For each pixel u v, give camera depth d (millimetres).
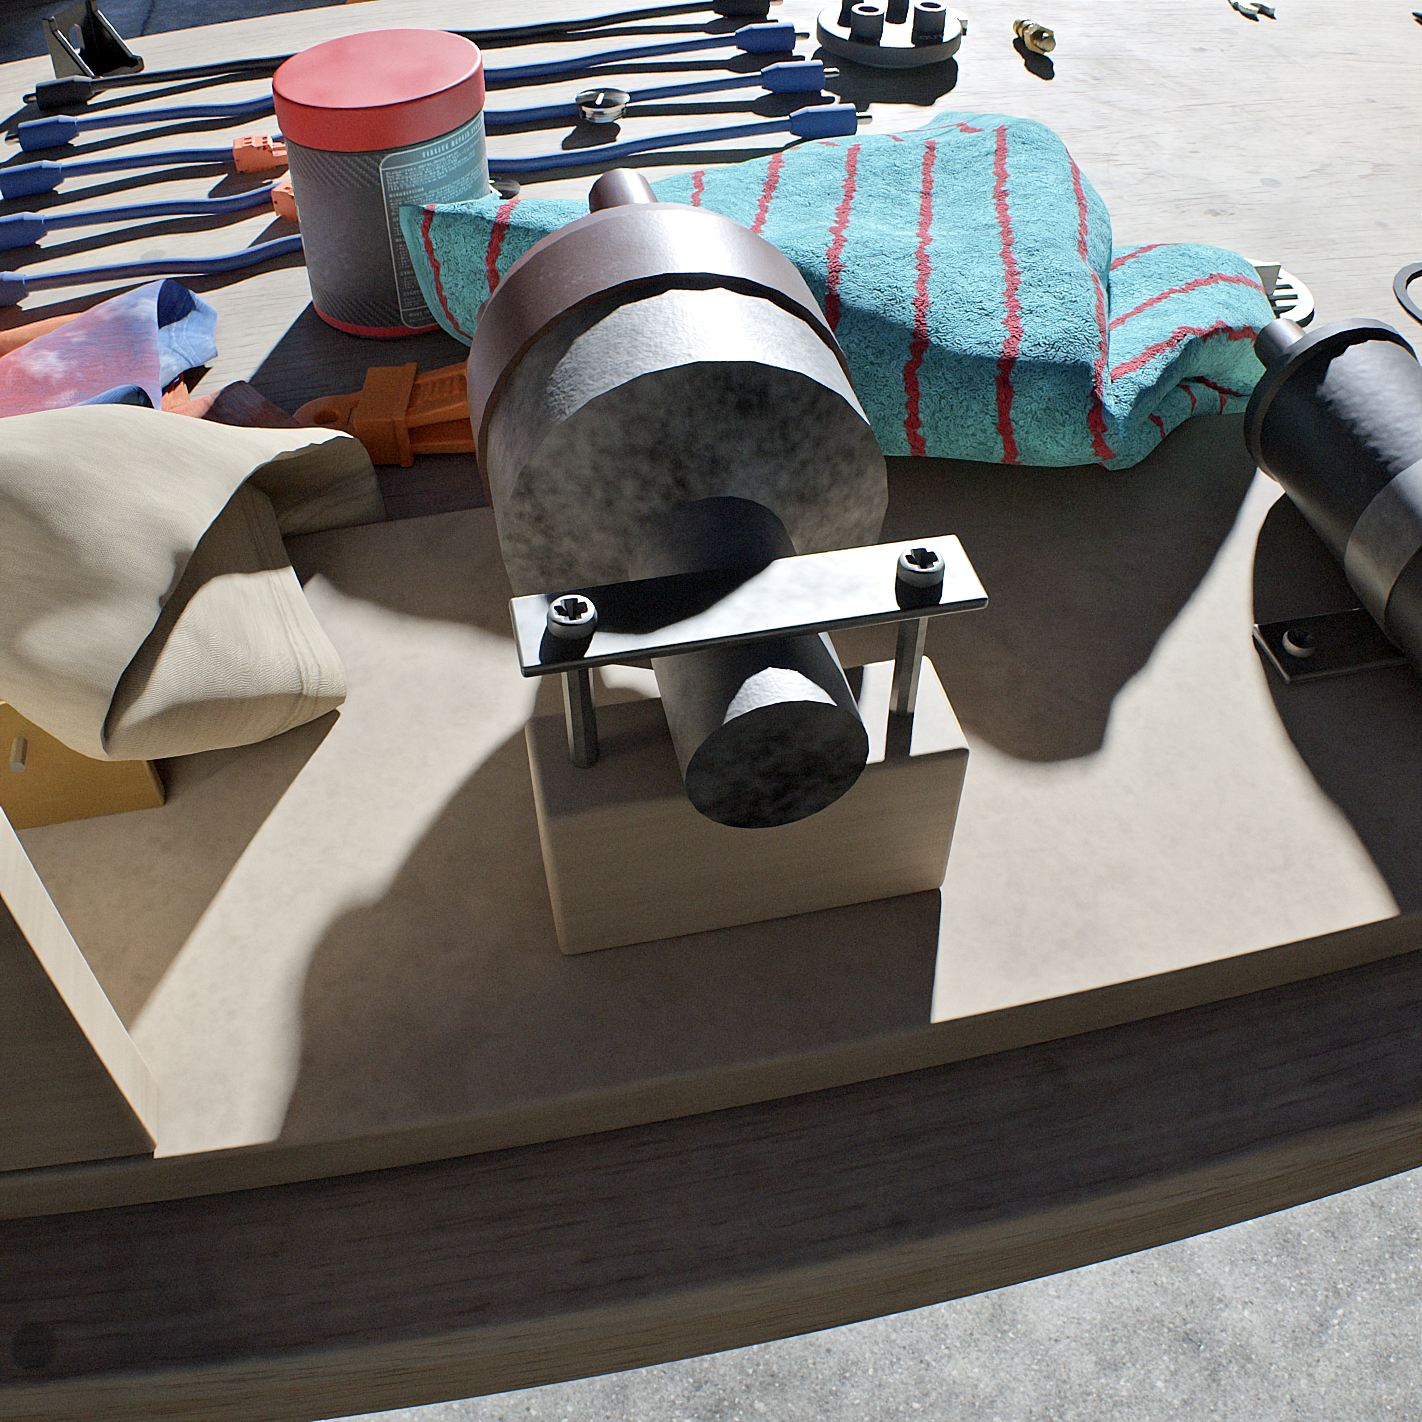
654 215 333
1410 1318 1049
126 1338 279
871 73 708
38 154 664
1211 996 335
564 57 722
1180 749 369
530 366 317
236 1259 293
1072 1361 1040
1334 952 335
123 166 634
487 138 654
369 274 510
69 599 316
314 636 382
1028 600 407
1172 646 395
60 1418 337
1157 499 439
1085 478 446
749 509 304
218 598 346
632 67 711
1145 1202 314
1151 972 323
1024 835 350
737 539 296
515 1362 358
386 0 792
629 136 653
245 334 538
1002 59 726
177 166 645
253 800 356
